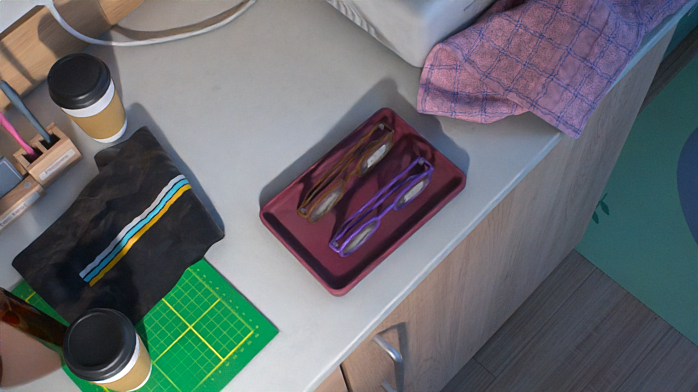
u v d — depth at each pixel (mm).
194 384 838
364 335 859
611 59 910
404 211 897
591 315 1750
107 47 1027
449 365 1480
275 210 910
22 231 930
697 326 1721
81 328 760
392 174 917
